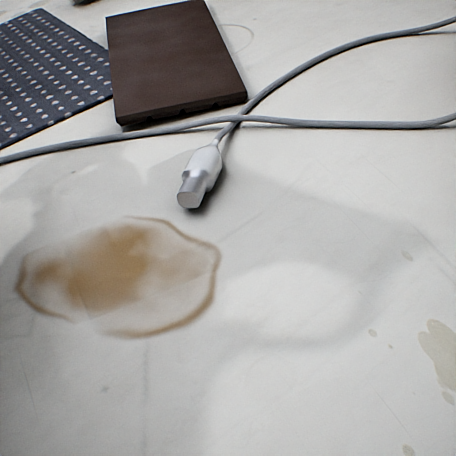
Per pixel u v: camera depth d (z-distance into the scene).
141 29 0.502
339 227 0.316
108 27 0.514
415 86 0.398
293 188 0.343
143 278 0.312
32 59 0.520
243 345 0.273
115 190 0.368
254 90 0.424
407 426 0.232
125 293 0.306
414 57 0.425
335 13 0.493
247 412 0.248
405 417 0.234
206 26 0.491
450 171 0.333
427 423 0.231
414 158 0.345
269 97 0.414
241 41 0.481
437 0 0.486
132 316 0.295
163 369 0.270
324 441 0.233
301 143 0.372
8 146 0.427
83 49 0.514
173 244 0.326
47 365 0.281
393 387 0.245
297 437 0.236
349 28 0.470
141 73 0.444
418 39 0.443
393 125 0.366
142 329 0.288
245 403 0.251
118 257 0.325
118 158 0.392
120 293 0.306
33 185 0.387
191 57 0.453
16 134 0.431
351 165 0.350
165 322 0.289
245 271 0.304
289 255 0.307
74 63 0.498
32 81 0.488
